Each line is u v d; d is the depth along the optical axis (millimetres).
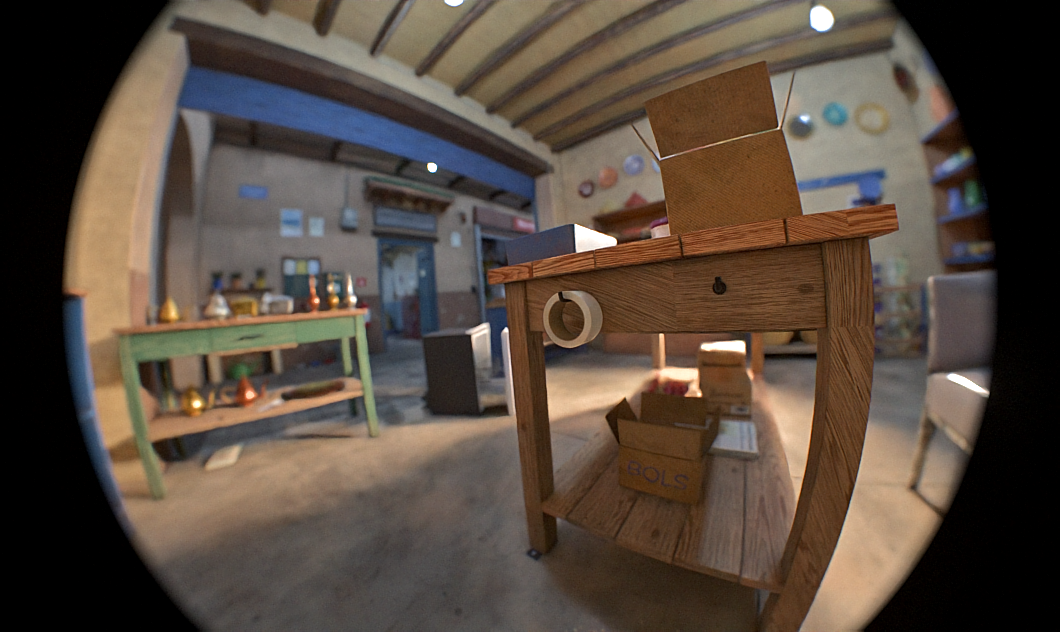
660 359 1685
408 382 2569
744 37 1590
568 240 550
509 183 3424
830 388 264
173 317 877
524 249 628
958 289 336
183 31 665
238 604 322
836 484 244
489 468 1098
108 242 578
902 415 725
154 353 641
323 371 3126
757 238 309
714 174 388
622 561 569
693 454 537
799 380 1472
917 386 864
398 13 1347
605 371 2468
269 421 1499
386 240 4708
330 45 1404
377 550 620
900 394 876
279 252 3288
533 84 2288
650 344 2846
